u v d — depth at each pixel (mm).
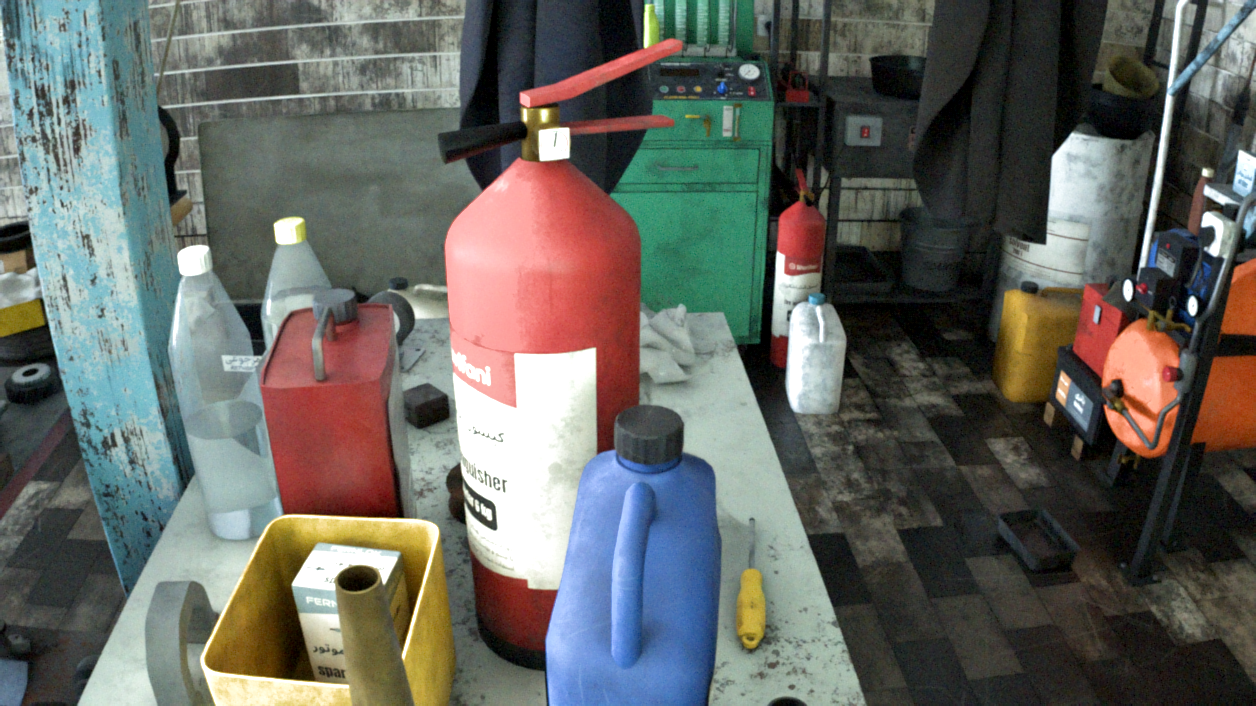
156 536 1202
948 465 2894
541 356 712
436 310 3059
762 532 1040
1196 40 3346
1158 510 2261
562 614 578
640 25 1121
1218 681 1975
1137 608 2248
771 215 3457
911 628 2230
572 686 554
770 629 898
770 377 3417
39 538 2418
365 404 775
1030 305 3139
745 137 3177
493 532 795
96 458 1145
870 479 2827
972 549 2508
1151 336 2373
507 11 1110
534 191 702
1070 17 1225
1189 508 2426
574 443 748
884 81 3416
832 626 901
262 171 3808
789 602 934
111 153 984
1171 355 2308
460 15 3639
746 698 816
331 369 793
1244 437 2362
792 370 3180
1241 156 2390
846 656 862
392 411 822
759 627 871
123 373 1098
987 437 3044
